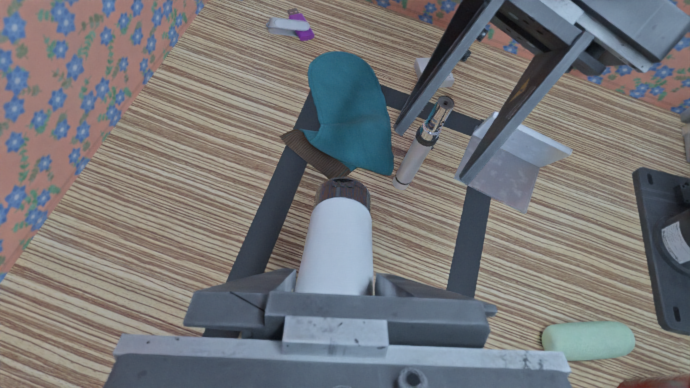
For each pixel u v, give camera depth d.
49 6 0.297
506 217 0.447
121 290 0.356
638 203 0.479
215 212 0.400
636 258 0.449
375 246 0.410
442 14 0.548
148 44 0.431
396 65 0.521
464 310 0.100
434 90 0.192
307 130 0.433
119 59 0.394
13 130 0.304
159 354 0.091
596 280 0.430
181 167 0.415
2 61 0.276
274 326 0.097
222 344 0.094
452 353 0.096
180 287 0.365
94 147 0.404
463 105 0.509
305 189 0.426
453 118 0.497
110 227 0.378
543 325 0.400
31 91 0.308
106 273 0.360
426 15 0.557
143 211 0.390
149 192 0.399
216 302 0.103
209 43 0.491
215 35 0.498
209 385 0.086
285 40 0.512
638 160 0.513
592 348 0.365
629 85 0.550
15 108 0.299
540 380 0.092
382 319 0.096
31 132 0.321
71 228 0.373
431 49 0.543
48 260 0.358
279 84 0.480
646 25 0.171
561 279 0.424
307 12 0.539
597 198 0.477
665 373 0.397
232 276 0.376
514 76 0.545
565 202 0.468
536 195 0.466
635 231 0.465
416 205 0.437
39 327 0.334
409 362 0.094
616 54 0.186
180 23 0.478
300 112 0.467
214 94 0.460
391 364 0.092
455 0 0.527
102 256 0.366
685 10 0.454
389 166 0.438
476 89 0.524
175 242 0.381
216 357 0.091
